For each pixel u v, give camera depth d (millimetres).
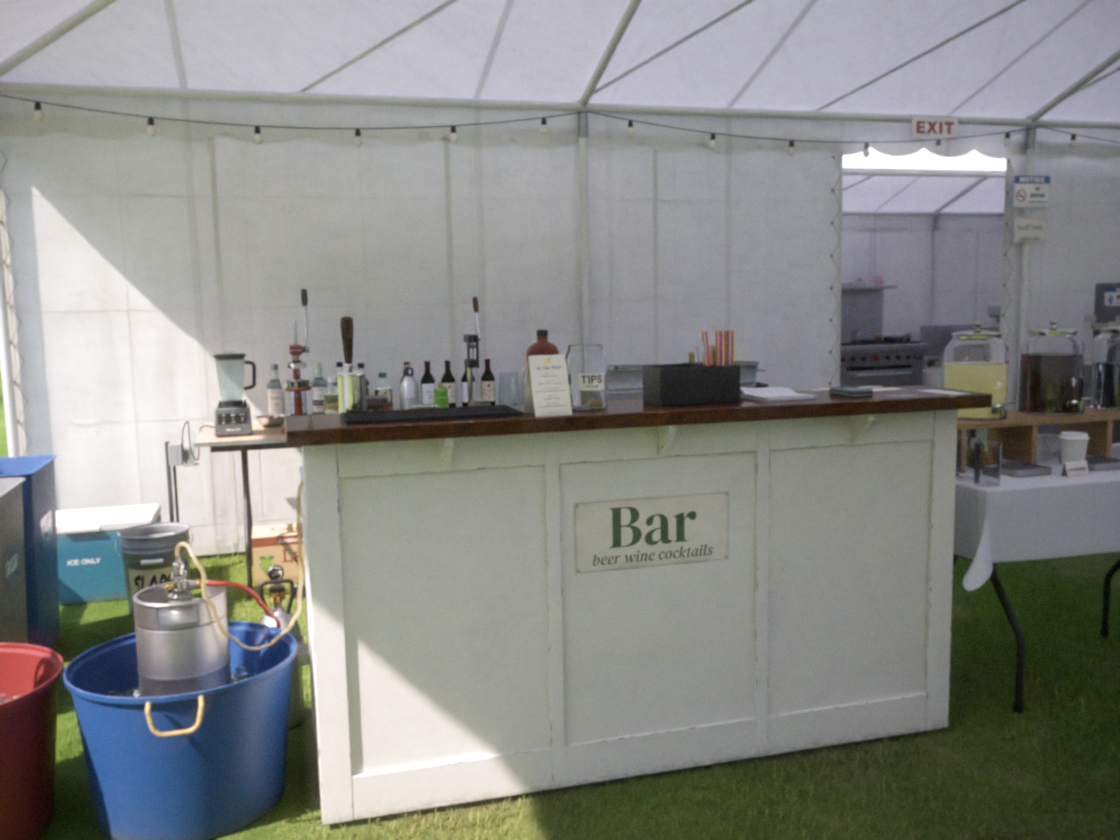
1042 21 5436
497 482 2665
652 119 5886
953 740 3098
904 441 2996
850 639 3024
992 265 10296
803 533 2938
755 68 5594
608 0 4836
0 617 3321
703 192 6031
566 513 2728
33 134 5017
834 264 6331
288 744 3160
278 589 3242
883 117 6227
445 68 5253
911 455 3008
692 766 2910
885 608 3045
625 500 2770
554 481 2694
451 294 5687
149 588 2774
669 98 5818
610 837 2579
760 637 2922
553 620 2739
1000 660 3748
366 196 5497
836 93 5970
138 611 2651
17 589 3548
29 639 3843
